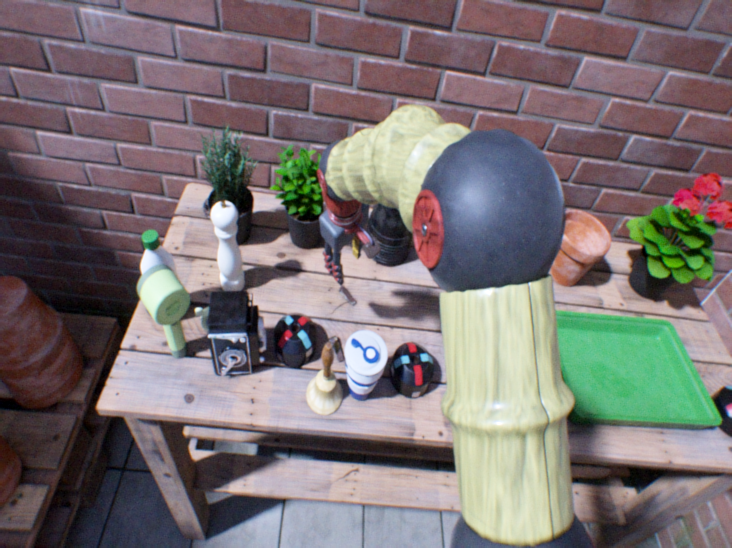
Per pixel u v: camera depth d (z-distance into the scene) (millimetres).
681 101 1113
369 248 768
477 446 300
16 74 1092
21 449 1297
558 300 1211
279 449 1701
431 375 960
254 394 925
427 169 341
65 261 1513
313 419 911
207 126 1179
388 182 408
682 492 1193
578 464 1407
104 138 1207
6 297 1193
